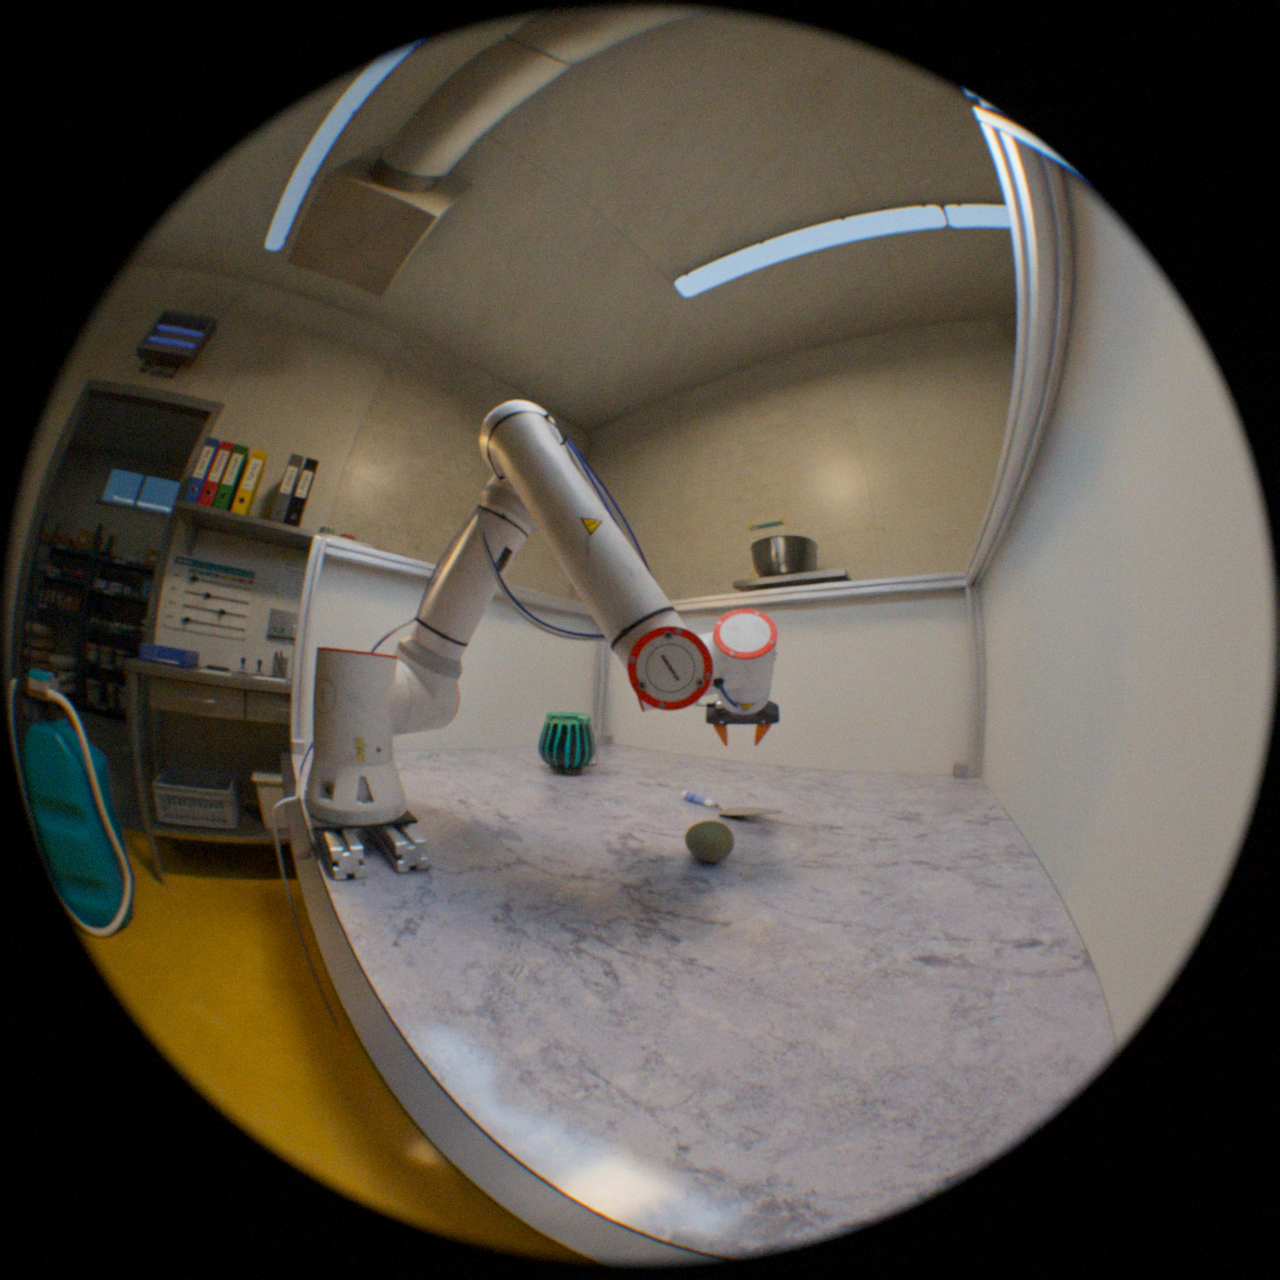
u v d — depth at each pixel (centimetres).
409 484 197.5
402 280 135.0
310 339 129.1
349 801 35.2
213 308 64.2
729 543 220.9
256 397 112.6
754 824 62.0
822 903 33.1
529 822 58.9
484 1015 16.3
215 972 29.7
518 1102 9.2
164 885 42.8
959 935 20.4
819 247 113.5
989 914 21.4
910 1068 8.4
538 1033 15.6
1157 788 7.5
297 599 147.5
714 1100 10.1
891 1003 15.4
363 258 82.5
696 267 147.7
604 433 307.3
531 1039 14.9
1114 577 16.2
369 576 94.3
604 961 25.1
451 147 44.8
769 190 89.7
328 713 36.6
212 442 84.6
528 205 103.5
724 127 56.2
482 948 24.4
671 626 36.6
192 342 62.6
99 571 124.3
